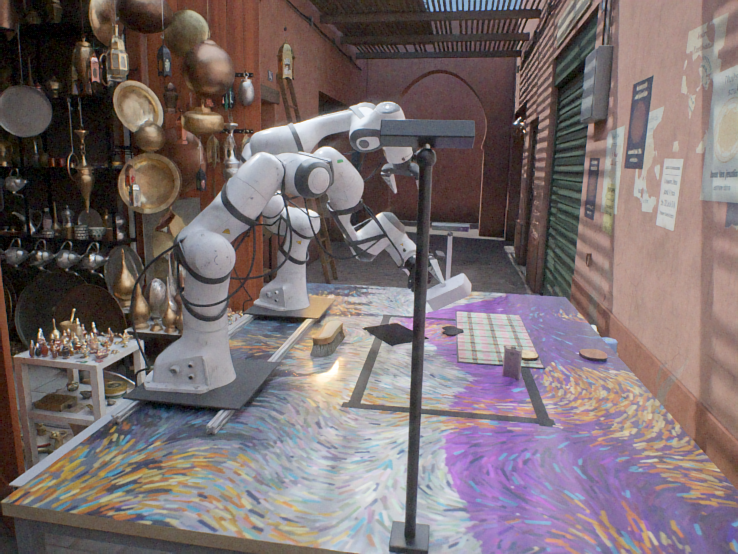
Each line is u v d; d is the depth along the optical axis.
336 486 0.941
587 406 1.282
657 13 2.451
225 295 1.284
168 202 3.368
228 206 1.246
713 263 1.780
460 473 0.989
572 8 4.518
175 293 3.624
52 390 3.199
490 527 0.840
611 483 0.964
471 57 9.476
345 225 1.567
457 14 7.044
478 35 8.193
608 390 1.379
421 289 0.720
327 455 1.042
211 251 1.165
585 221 3.715
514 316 2.048
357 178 1.479
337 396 1.311
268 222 1.933
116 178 3.625
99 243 3.494
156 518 0.842
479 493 0.928
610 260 3.034
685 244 2.017
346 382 1.398
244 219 1.266
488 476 0.981
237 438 1.098
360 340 1.739
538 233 6.004
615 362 1.584
